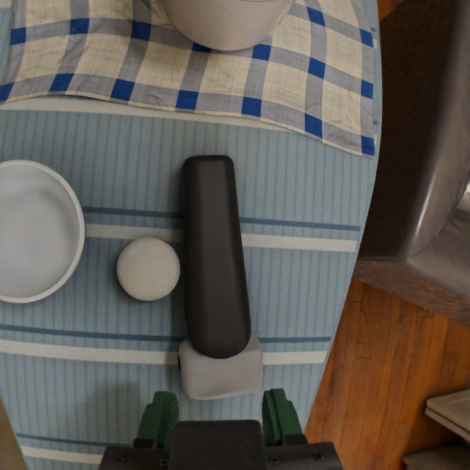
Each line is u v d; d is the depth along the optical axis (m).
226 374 0.250
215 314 0.245
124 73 0.270
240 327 0.248
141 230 0.274
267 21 0.245
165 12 0.273
